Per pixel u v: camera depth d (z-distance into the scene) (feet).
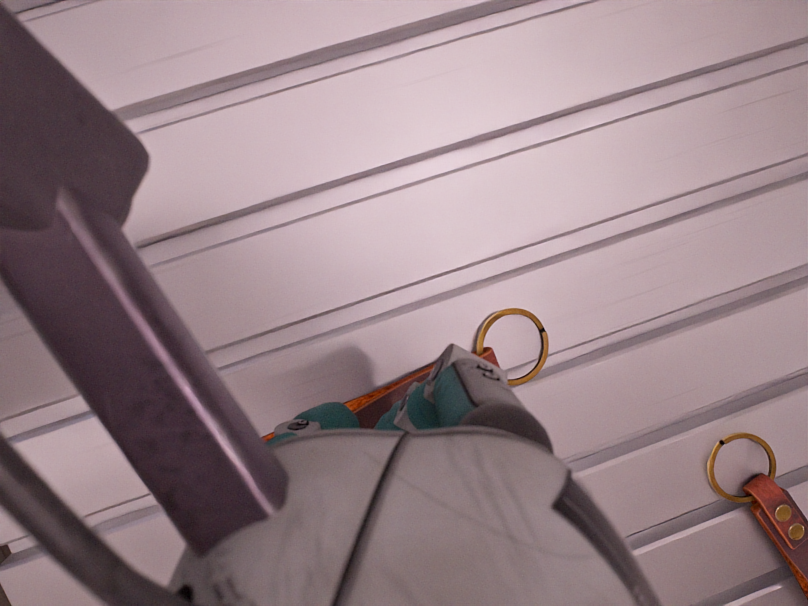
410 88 0.644
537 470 0.206
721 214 0.717
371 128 0.644
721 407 0.791
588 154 0.682
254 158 0.631
